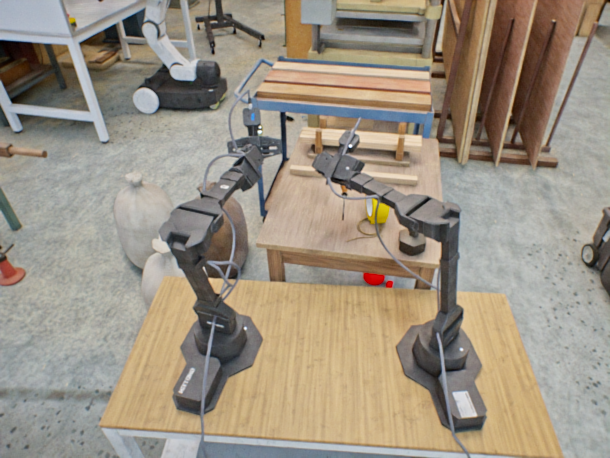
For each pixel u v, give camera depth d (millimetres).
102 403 1702
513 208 2651
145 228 2032
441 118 3143
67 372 1803
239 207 2118
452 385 1033
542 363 1840
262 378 1105
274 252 1366
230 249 2038
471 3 2652
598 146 3222
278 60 2356
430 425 1015
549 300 2102
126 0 3351
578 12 2312
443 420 1015
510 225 2529
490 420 1024
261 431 1004
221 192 970
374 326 1228
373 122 3116
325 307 1280
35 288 2153
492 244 2405
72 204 2673
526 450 973
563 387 1757
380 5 2442
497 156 2883
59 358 1854
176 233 857
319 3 2223
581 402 1709
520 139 3300
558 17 2606
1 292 2133
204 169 2975
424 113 1854
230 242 2023
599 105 3755
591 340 1928
